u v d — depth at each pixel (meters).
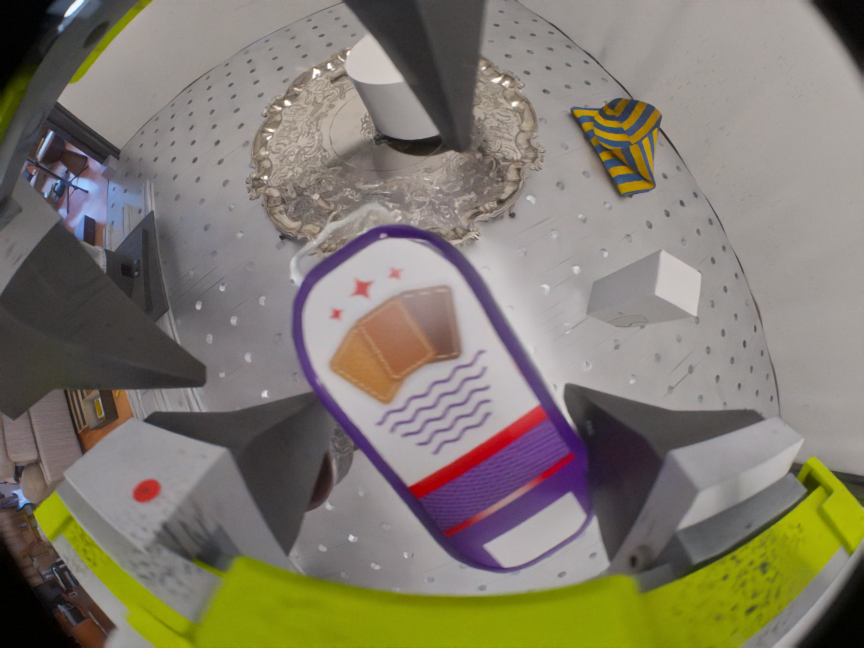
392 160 0.349
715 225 0.370
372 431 0.074
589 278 0.355
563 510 0.075
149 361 0.050
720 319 0.351
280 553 0.054
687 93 0.292
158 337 0.057
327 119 0.358
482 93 0.365
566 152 0.377
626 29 0.297
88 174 1.228
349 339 0.074
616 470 0.059
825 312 0.198
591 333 0.347
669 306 0.223
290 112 0.361
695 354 0.345
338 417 0.074
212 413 0.064
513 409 0.075
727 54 0.175
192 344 0.342
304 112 0.361
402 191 0.344
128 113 0.336
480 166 0.349
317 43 0.409
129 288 0.302
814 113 0.097
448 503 0.074
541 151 0.339
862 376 0.118
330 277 0.074
